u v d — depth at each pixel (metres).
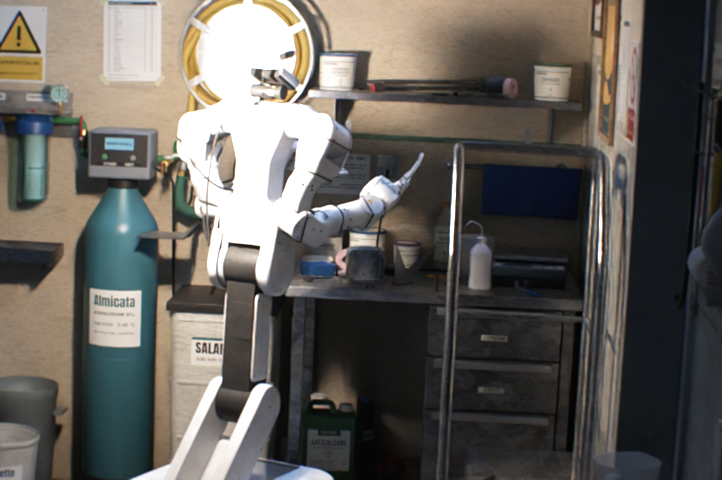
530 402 5.751
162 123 6.268
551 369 5.704
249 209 5.185
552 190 6.146
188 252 6.330
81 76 6.261
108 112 6.274
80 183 6.317
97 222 6.031
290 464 5.467
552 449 5.769
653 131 4.430
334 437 5.929
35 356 6.420
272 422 5.260
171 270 6.343
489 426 5.770
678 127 4.425
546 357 5.726
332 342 6.346
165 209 6.312
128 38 6.230
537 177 6.149
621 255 4.788
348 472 5.952
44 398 6.200
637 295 4.492
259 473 5.522
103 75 6.254
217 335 5.944
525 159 6.211
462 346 5.737
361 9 6.169
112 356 6.062
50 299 6.385
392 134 6.226
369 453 6.187
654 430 4.540
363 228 5.327
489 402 5.759
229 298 5.222
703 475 3.115
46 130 6.156
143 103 6.262
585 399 4.884
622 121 4.923
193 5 6.201
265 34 6.019
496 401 5.757
